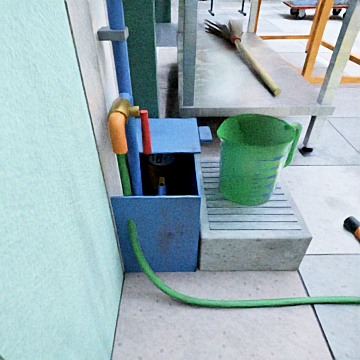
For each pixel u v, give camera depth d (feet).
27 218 0.785
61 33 1.031
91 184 1.376
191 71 2.971
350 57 5.724
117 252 1.987
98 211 1.498
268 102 3.300
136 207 1.787
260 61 4.608
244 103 3.280
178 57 4.788
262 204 2.238
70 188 1.103
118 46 1.547
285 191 2.385
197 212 1.824
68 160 1.085
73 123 1.143
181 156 2.783
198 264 2.224
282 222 2.104
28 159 0.792
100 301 1.540
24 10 0.780
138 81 2.359
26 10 0.791
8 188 0.696
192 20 2.675
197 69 4.279
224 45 5.448
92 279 1.393
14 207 0.722
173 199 1.748
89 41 1.372
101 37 1.493
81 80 1.276
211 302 1.999
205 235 1.999
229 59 4.699
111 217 1.841
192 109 3.203
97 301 1.481
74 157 1.149
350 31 2.756
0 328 0.664
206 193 2.340
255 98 3.396
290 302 2.013
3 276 0.674
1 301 0.666
